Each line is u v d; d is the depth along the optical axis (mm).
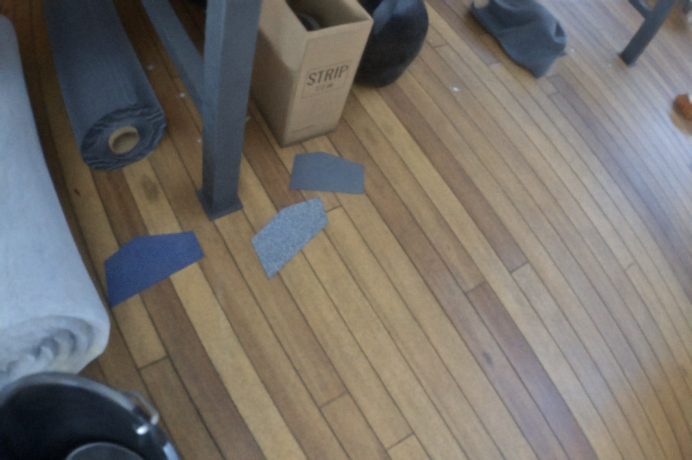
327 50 857
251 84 1077
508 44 1391
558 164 1225
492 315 993
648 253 1170
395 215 1048
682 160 1399
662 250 1189
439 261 1022
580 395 952
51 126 969
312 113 1005
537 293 1039
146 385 794
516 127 1249
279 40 885
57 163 935
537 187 1172
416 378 903
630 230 1188
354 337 915
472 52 1349
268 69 971
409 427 859
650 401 978
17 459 537
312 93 946
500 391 923
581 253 1115
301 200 1017
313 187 1035
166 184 969
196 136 1033
